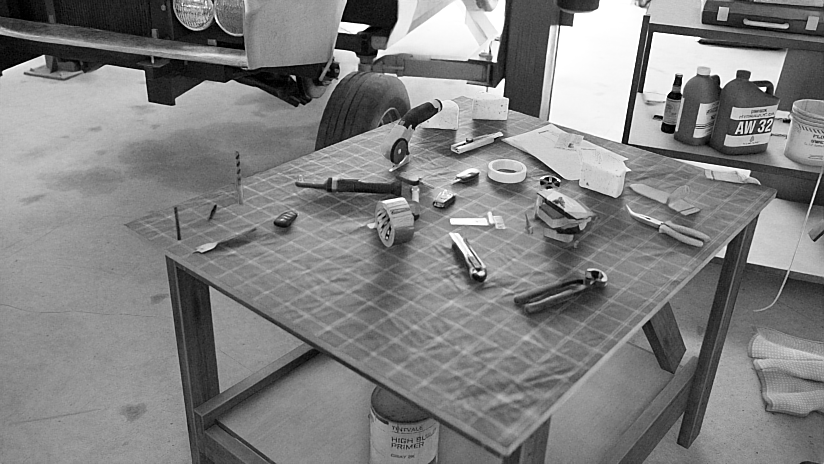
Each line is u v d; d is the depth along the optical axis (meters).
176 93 3.051
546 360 1.382
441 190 1.968
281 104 4.787
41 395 2.428
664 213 1.904
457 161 2.131
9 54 3.278
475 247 1.723
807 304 3.051
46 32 2.882
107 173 3.839
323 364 2.253
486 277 1.601
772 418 2.466
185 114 4.577
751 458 2.309
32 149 4.055
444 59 4.106
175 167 3.930
